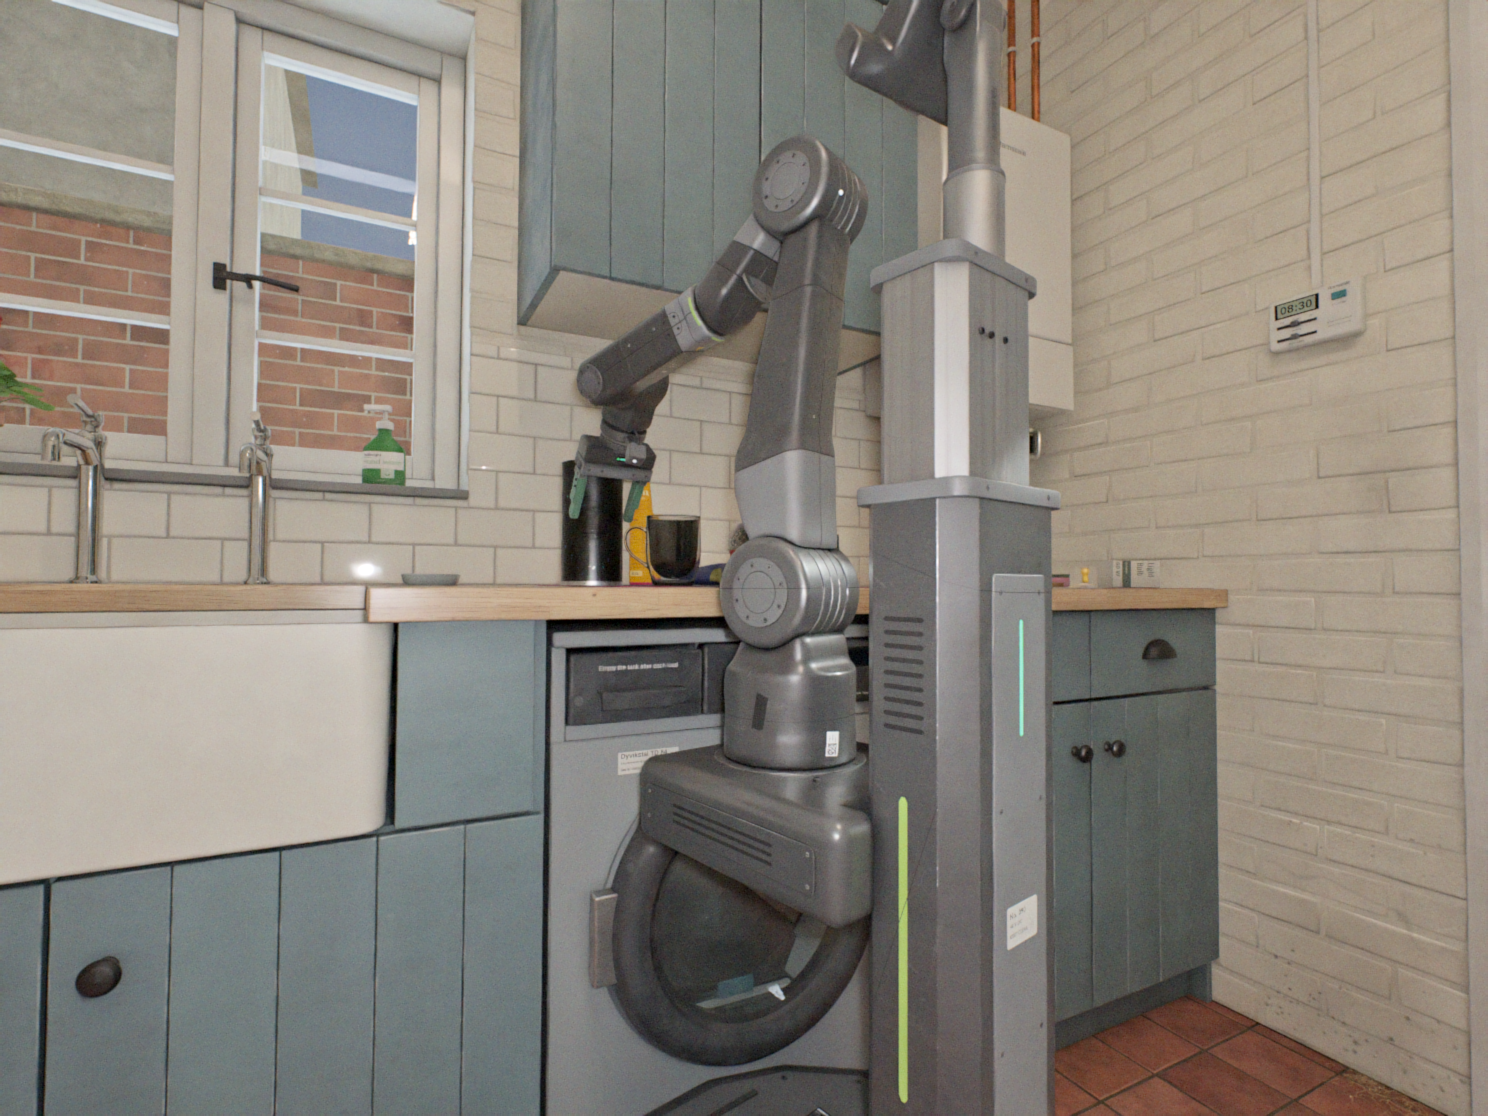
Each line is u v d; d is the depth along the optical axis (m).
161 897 0.741
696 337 0.872
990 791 0.565
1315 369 1.454
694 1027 1.005
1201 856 1.560
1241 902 1.555
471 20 1.503
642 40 1.305
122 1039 0.725
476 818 0.904
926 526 0.571
